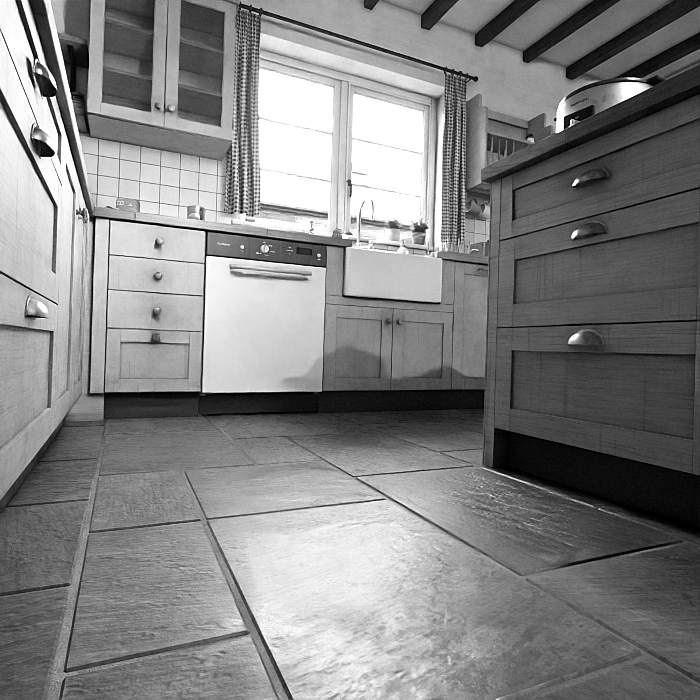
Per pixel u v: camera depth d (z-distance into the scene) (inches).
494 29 137.60
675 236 40.36
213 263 91.22
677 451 39.40
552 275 51.85
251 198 116.05
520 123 150.64
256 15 115.62
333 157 134.64
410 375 109.80
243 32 114.19
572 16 135.50
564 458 52.29
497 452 59.13
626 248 44.28
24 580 28.14
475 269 116.54
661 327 40.87
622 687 20.61
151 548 33.04
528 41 147.35
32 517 38.06
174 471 52.94
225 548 33.39
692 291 38.72
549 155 51.94
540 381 52.91
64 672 20.68
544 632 24.50
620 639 24.10
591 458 49.30
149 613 25.13
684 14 128.81
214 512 40.53
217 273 91.54
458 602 27.17
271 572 30.07
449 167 137.90
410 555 33.18
